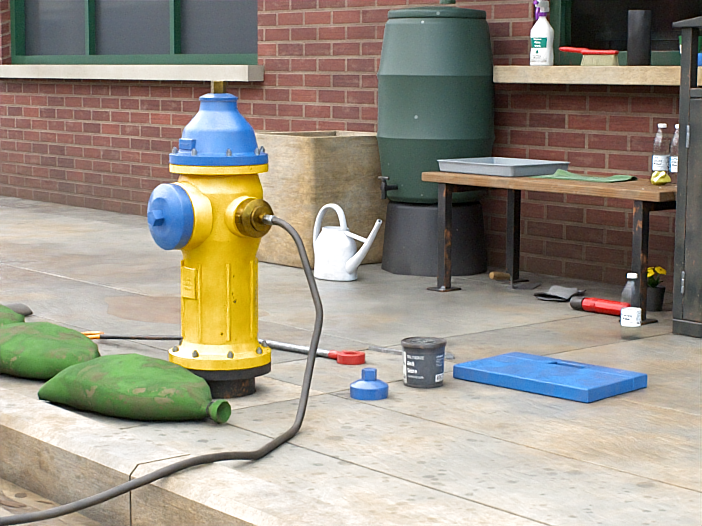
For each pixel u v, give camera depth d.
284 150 6.339
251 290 3.862
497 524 2.795
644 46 5.631
